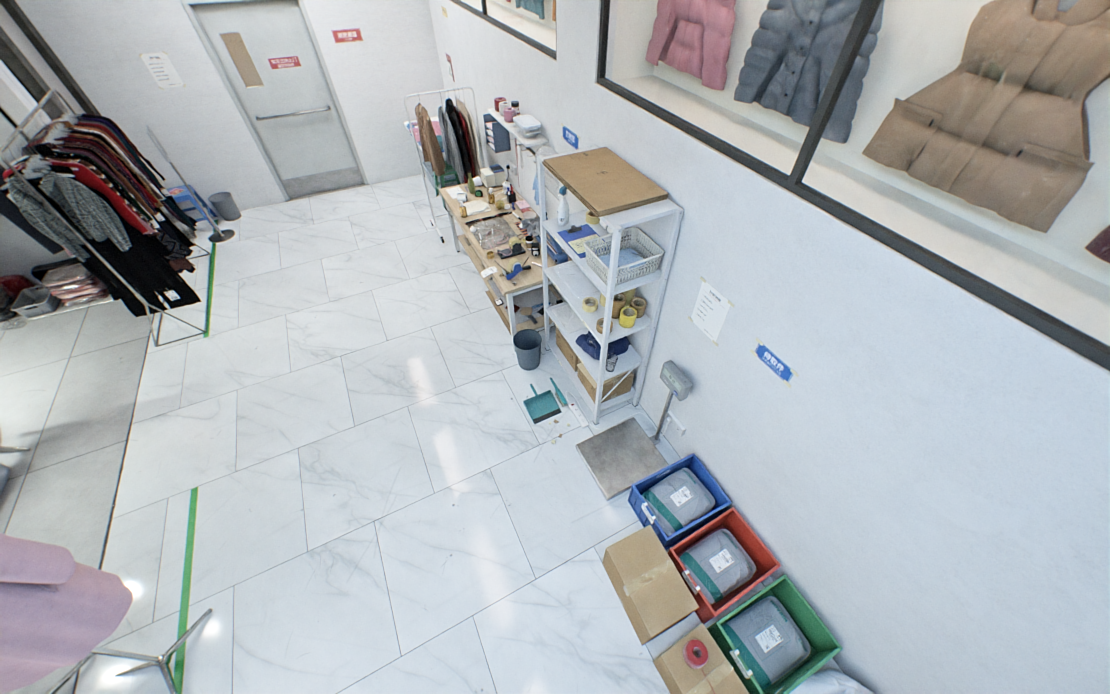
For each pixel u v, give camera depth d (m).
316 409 3.316
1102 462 1.054
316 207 5.405
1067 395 1.070
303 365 3.619
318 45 4.630
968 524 1.398
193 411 3.288
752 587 2.275
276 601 2.422
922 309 1.303
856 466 1.720
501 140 3.956
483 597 2.450
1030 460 1.186
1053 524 1.189
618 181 2.227
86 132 3.297
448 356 3.710
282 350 3.732
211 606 2.401
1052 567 1.226
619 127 2.383
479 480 2.935
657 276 2.421
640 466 2.937
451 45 4.623
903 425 1.483
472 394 3.434
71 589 1.485
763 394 2.067
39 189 2.844
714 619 2.391
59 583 1.424
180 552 2.593
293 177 5.398
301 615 2.377
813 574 2.187
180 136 4.595
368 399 3.387
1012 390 1.169
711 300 2.174
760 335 1.952
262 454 3.047
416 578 2.512
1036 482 1.191
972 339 1.213
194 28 4.126
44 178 2.784
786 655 2.215
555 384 3.428
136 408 3.300
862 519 1.783
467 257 4.713
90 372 3.536
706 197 1.963
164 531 2.676
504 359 3.695
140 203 3.488
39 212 2.867
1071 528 1.155
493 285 4.072
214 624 2.343
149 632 2.314
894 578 1.739
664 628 2.097
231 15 4.221
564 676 2.208
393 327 3.946
